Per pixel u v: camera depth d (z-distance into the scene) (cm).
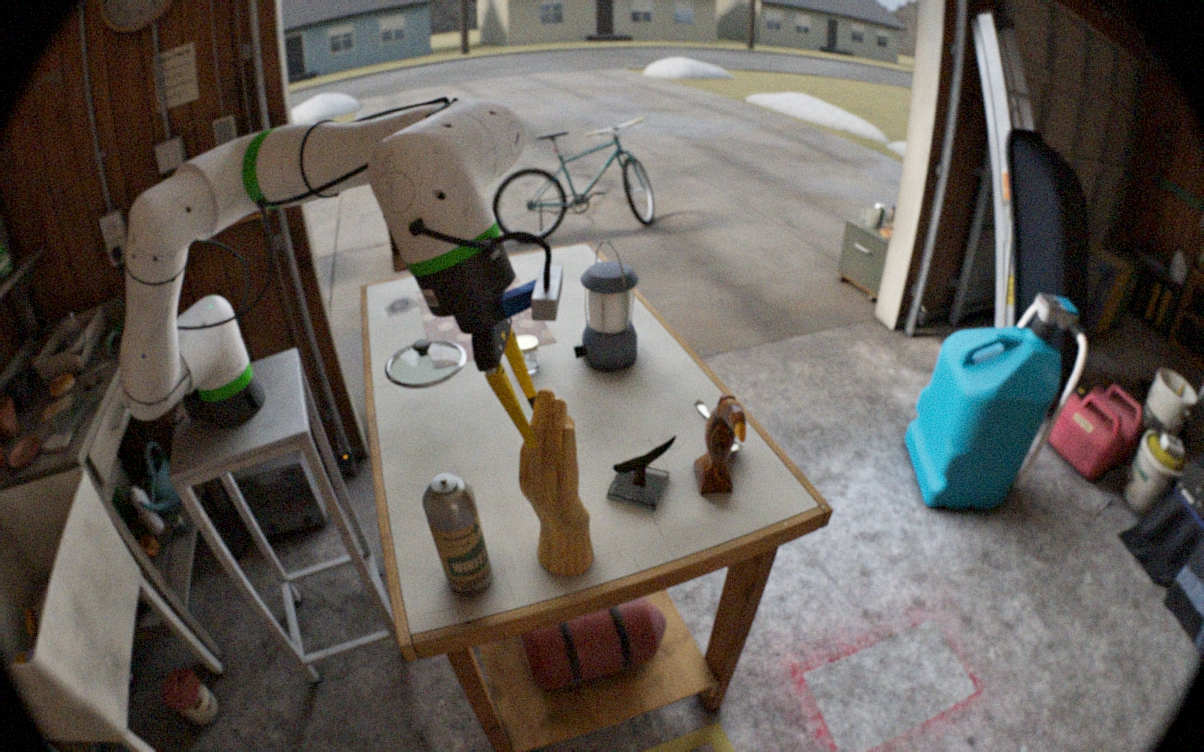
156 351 75.5
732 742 136.0
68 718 64.7
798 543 191.3
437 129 52.5
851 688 145.6
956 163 252.3
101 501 104.4
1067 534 180.1
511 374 123.3
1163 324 322.9
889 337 297.7
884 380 266.0
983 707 131.6
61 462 93.1
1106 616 145.5
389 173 50.5
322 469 112.5
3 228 105.4
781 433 237.1
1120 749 102.1
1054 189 189.0
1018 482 188.3
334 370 201.3
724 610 121.4
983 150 254.0
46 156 110.2
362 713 140.6
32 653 77.9
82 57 99.0
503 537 89.0
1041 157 193.0
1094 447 195.5
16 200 110.4
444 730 139.0
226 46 124.8
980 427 174.9
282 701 139.7
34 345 125.6
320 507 191.9
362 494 210.8
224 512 198.9
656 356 128.1
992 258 302.6
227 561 110.5
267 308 178.1
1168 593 142.7
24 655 76.3
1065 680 130.6
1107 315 301.6
